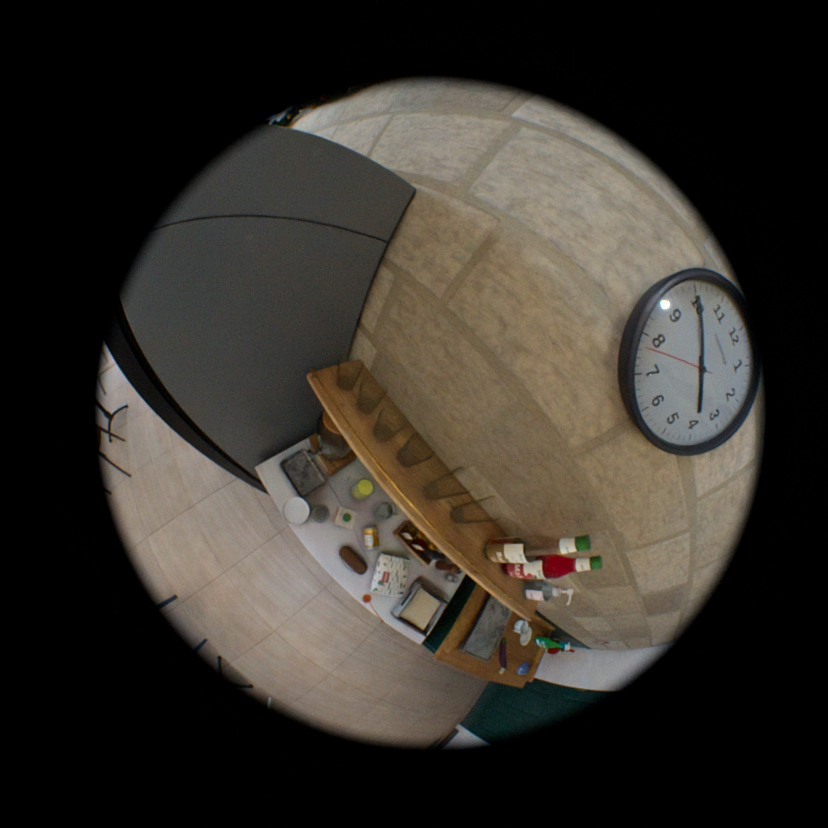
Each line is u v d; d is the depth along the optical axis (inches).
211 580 18.26
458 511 19.08
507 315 11.34
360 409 19.50
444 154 6.57
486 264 10.42
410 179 9.11
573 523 14.19
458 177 7.55
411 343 17.52
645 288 5.13
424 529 16.01
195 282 4.31
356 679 20.39
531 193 6.08
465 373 15.50
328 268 11.69
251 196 3.25
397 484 17.22
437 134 5.32
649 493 8.44
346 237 10.22
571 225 6.04
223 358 9.81
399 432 20.78
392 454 18.77
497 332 12.30
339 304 15.99
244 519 35.11
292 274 9.82
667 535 7.23
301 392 22.61
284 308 11.67
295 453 28.50
